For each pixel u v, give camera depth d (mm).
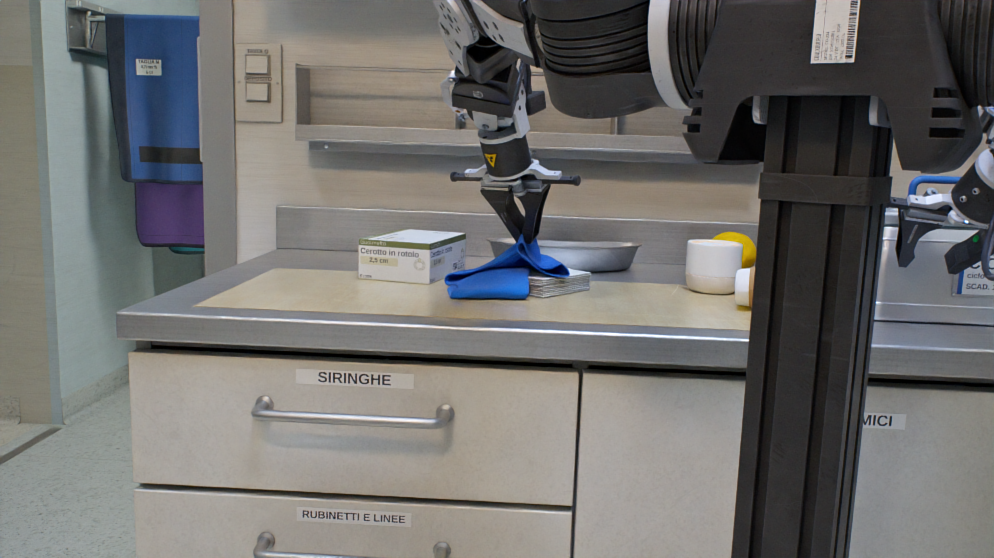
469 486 913
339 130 1325
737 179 1386
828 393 492
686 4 498
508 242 1275
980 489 884
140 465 929
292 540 934
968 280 954
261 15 1384
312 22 1381
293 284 1083
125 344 3535
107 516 2366
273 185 1428
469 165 1405
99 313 3315
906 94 428
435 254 1129
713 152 491
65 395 3097
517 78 883
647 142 1303
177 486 947
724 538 907
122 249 3477
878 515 894
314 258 1327
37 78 2887
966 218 834
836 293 492
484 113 928
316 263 1276
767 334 510
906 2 424
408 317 909
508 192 1027
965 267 914
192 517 936
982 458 878
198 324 887
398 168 1412
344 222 1415
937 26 419
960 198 828
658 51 511
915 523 893
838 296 483
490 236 1406
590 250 1252
